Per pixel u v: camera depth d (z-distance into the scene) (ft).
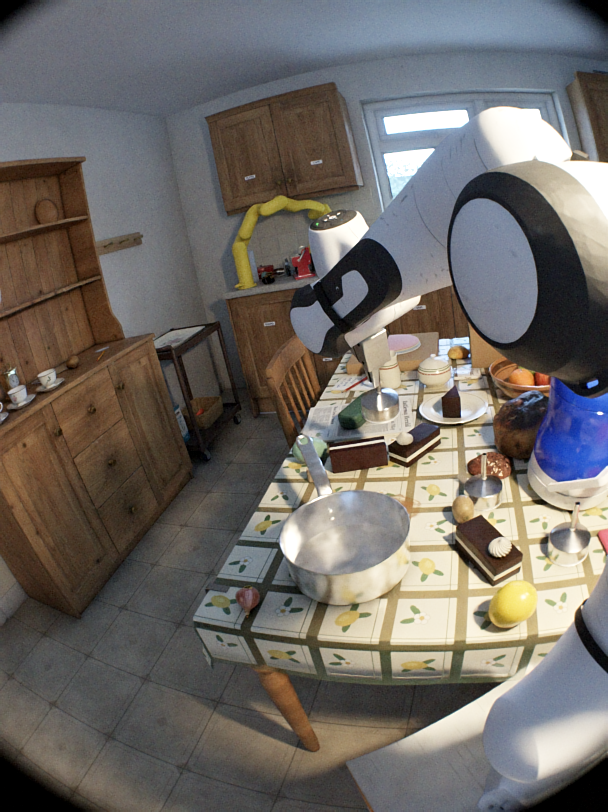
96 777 2.539
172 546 6.410
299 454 3.236
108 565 5.692
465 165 0.802
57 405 5.168
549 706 0.608
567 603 1.570
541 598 1.661
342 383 4.637
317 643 1.856
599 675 0.550
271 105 8.177
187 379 10.282
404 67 7.867
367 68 8.108
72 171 6.330
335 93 7.735
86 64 4.964
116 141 8.064
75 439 5.440
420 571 2.075
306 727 2.702
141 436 6.883
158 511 7.213
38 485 4.702
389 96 8.386
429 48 7.152
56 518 4.909
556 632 1.451
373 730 3.103
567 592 1.629
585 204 0.453
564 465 2.048
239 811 2.319
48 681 3.809
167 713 3.518
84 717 3.347
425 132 8.759
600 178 0.487
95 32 3.998
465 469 2.822
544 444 2.188
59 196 6.541
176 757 2.949
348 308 1.440
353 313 1.435
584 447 1.950
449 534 2.278
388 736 2.998
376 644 1.752
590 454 1.941
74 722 3.248
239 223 10.599
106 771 2.649
